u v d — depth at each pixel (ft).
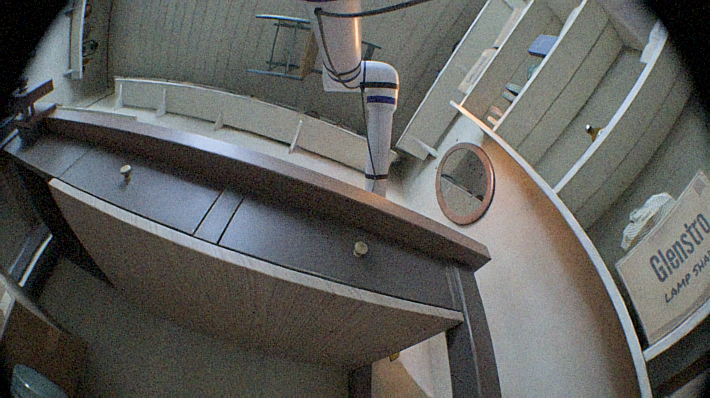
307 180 1.133
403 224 1.320
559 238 1.814
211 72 4.646
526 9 1.347
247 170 1.054
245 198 1.086
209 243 0.847
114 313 1.563
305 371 2.420
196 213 0.894
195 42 3.725
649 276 0.488
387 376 2.798
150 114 3.779
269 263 0.933
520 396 1.625
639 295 0.536
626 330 0.536
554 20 1.264
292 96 5.619
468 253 1.501
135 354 1.498
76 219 0.636
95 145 0.717
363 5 3.547
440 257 1.515
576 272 1.525
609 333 0.991
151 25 2.635
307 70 4.299
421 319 1.191
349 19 0.936
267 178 1.097
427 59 4.619
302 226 1.144
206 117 4.408
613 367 0.824
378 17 3.806
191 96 3.878
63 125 0.481
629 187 0.984
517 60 2.047
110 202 0.654
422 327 1.291
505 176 2.823
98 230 0.712
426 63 4.715
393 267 1.248
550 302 1.742
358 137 5.073
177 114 4.246
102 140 0.729
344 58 1.448
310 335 1.473
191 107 4.109
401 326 1.274
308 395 2.242
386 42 4.361
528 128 1.937
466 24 3.587
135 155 0.871
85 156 0.635
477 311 1.289
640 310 0.506
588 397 0.927
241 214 1.015
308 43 3.413
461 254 1.512
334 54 1.369
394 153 5.361
